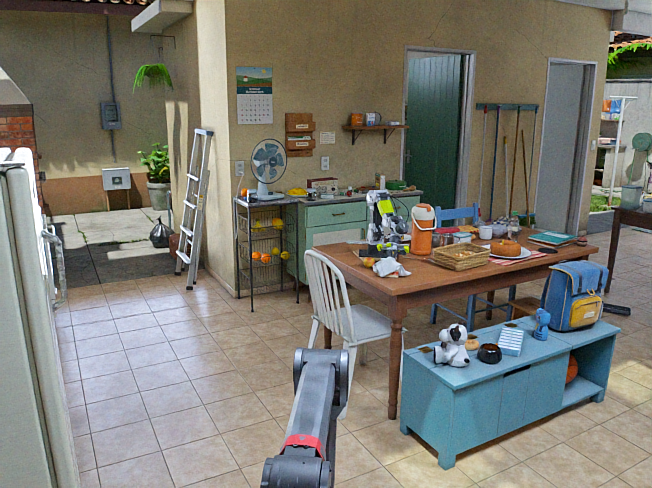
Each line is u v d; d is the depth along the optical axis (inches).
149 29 223.66
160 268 205.49
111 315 160.44
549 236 131.04
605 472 92.45
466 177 212.53
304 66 168.22
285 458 21.96
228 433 104.24
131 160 308.97
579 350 119.09
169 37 215.41
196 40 181.06
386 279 103.91
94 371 127.12
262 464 95.32
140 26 213.82
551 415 110.27
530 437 103.00
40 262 50.38
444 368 94.01
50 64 276.75
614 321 157.78
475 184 216.04
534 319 115.04
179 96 211.09
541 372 100.66
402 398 103.01
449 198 220.11
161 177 308.69
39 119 280.45
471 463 95.64
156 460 95.79
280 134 169.77
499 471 93.40
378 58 180.50
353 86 178.40
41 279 50.44
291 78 167.07
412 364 98.68
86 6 260.00
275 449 99.58
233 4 152.92
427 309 167.20
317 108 173.90
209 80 172.80
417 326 154.68
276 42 161.92
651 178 375.36
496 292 182.07
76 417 108.27
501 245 118.45
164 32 222.43
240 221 170.15
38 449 53.68
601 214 309.13
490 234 133.15
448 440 91.90
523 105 218.02
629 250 234.02
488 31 200.95
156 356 135.27
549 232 135.03
